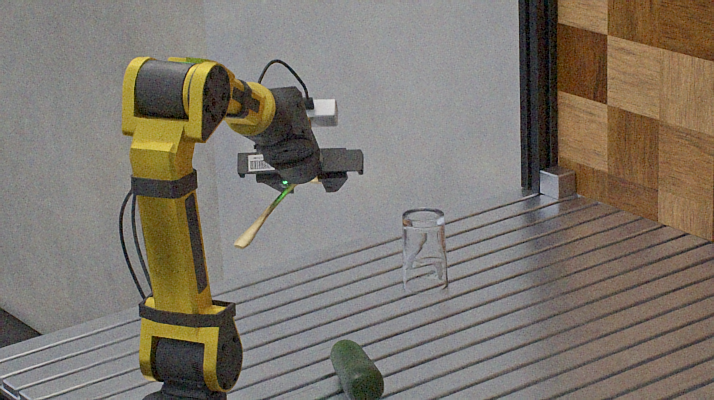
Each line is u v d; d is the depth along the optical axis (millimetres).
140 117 1854
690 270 2435
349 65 3280
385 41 3175
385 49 3181
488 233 2596
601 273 2439
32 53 4318
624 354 2199
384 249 2557
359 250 2564
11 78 4444
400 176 3233
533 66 2684
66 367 2238
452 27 3016
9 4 4356
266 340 2285
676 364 2166
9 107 4493
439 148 3121
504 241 2564
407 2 3099
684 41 2482
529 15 2678
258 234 3675
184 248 1866
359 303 2381
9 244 4687
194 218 1872
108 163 4135
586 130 2683
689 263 2458
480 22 2955
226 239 3783
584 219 2631
